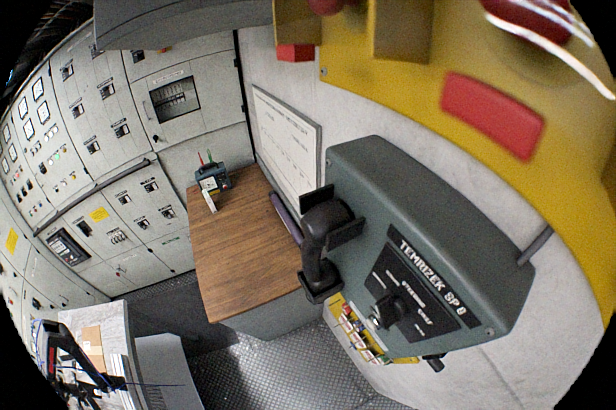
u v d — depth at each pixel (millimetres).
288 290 625
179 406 527
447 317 121
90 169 601
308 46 94
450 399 214
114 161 682
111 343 379
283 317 848
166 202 1002
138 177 816
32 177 284
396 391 515
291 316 899
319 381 933
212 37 620
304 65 341
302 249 242
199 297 1352
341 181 219
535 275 95
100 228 789
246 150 1113
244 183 1025
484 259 113
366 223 203
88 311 436
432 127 103
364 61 125
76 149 493
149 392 451
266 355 1070
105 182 653
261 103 668
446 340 129
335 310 804
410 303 166
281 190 877
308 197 227
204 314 1252
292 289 629
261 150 995
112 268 979
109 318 463
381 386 680
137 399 233
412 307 165
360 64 130
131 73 512
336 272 333
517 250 111
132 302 1195
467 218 143
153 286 1362
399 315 174
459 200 159
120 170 734
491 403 98
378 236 190
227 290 615
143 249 1075
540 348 62
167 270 1313
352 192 206
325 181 255
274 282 646
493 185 133
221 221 842
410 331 178
